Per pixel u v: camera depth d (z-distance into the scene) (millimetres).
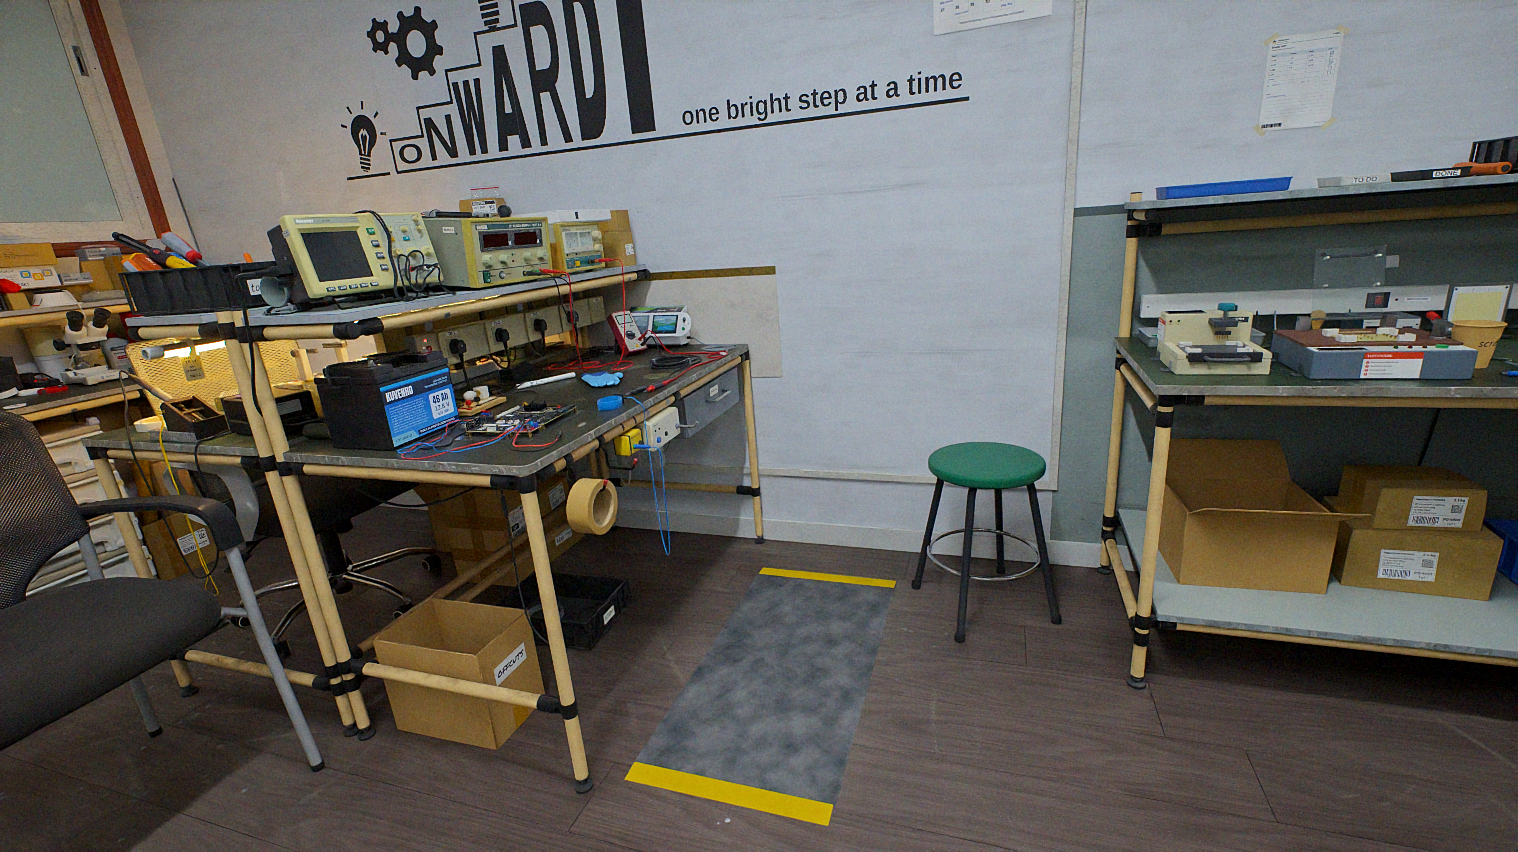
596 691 1735
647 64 2123
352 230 1346
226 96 2708
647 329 2287
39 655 1180
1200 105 1704
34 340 2449
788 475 2388
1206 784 1325
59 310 2394
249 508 1807
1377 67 1575
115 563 2369
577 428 1415
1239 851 1186
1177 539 1645
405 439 1382
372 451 1364
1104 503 2076
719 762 1469
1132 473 2023
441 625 1764
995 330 2026
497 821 1367
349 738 1635
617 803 1387
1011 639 1813
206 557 2656
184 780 1541
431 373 1443
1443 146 1579
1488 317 1541
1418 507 1488
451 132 2424
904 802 1337
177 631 1275
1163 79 1712
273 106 2647
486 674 1517
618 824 1338
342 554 2202
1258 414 1868
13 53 2473
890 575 2182
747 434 2353
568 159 2309
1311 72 1614
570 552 2516
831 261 2123
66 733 1732
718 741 1530
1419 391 1232
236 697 1823
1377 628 1418
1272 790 1300
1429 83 1555
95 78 2679
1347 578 1569
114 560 2348
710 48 2047
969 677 1679
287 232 1242
